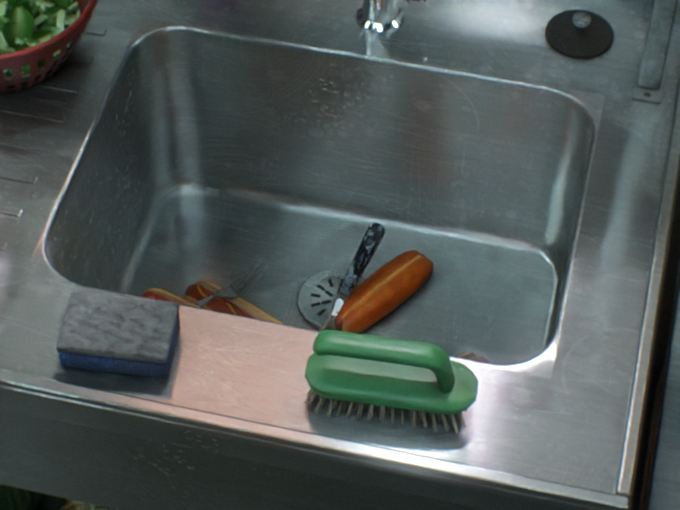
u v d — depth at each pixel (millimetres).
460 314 1982
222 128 2018
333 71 1905
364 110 1940
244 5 1931
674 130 1802
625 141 1802
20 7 1828
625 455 1544
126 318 1602
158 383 1599
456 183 1996
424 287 2007
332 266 2026
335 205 2072
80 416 1601
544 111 1876
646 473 2351
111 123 1862
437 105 1907
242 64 1930
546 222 2004
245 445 1571
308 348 1626
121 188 1949
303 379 1603
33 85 1848
